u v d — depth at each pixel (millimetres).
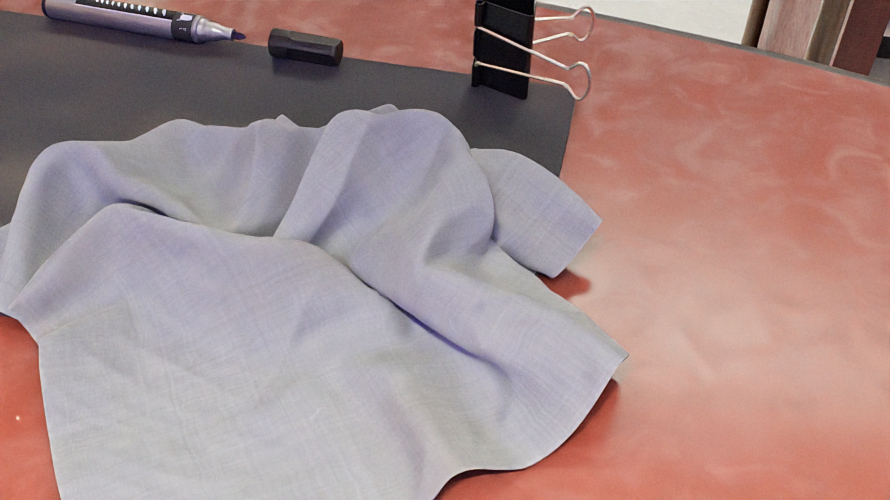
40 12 607
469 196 410
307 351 404
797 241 465
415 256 391
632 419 388
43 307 411
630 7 2837
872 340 420
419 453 362
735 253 458
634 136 523
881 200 488
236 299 403
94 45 575
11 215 466
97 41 578
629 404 393
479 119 527
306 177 426
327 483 363
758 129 529
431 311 389
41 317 412
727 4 2857
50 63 561
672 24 2772
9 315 411
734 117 537
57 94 539
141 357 403
